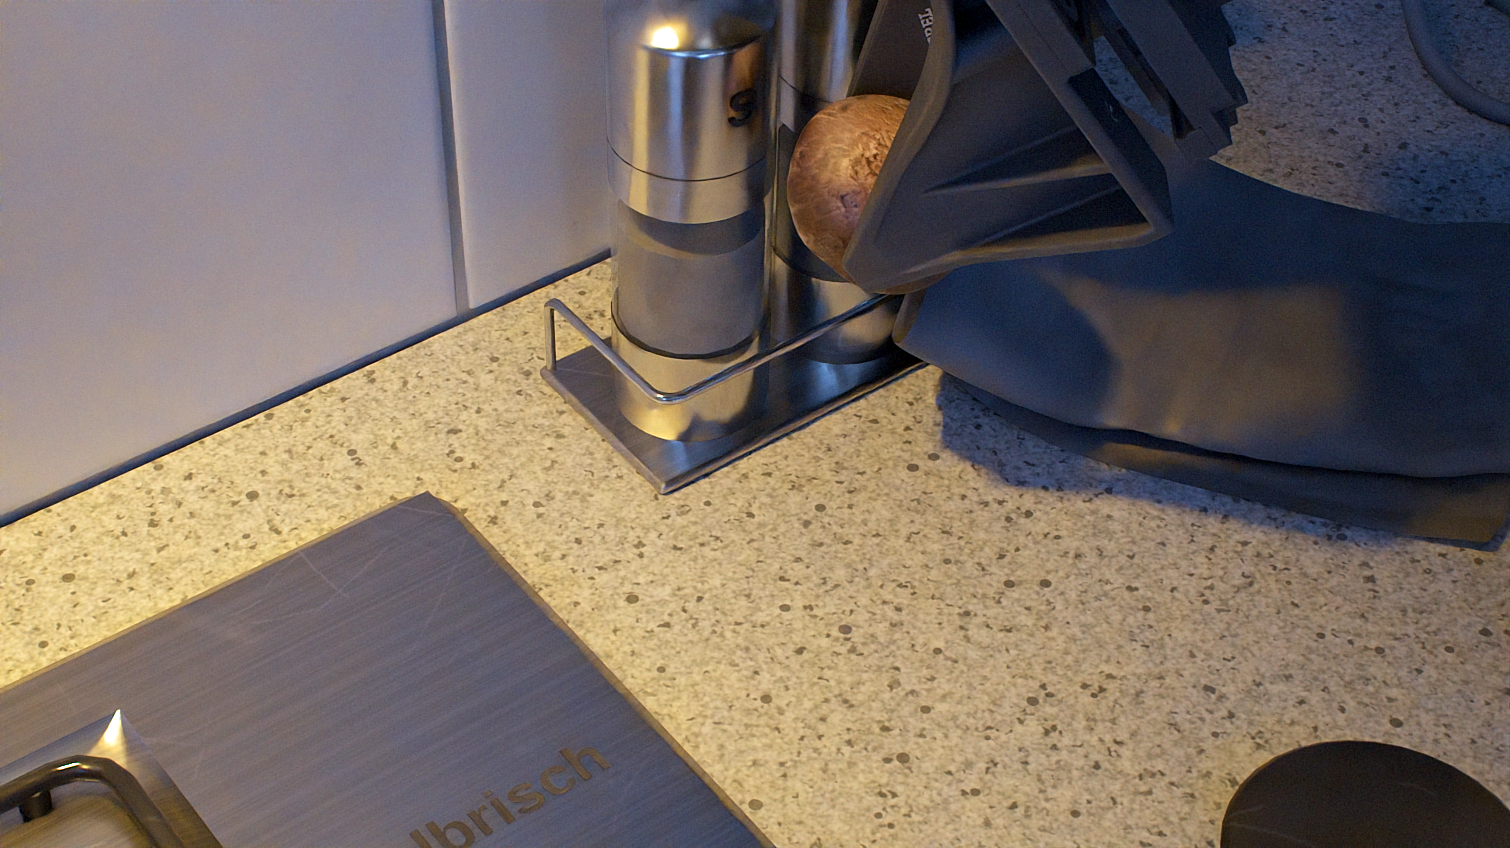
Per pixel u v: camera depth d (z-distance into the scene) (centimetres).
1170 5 52.1
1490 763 60.6
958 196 57.3
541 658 61.5
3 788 57.7
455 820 57.8
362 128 65.5
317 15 62.5
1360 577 65.0
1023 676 62.3
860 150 59.4
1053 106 55.0
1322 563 65.3
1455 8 84.2
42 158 60.0
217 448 67.9
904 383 70.2
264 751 59.2
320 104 64.2
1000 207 57.5
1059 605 64.1
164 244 63.7
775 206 76.0
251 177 64.2
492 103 67.8
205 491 66.7
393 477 67.2
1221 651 63.1
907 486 67.2
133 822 58.3
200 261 64.7
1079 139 55.1
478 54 66.5
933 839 58.6
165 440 67.5
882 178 56.9
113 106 60.4
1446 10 84.1
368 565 63.7
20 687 60.6
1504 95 80.6
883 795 59.5
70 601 63.7
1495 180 77.4
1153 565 65.2
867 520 66.3
